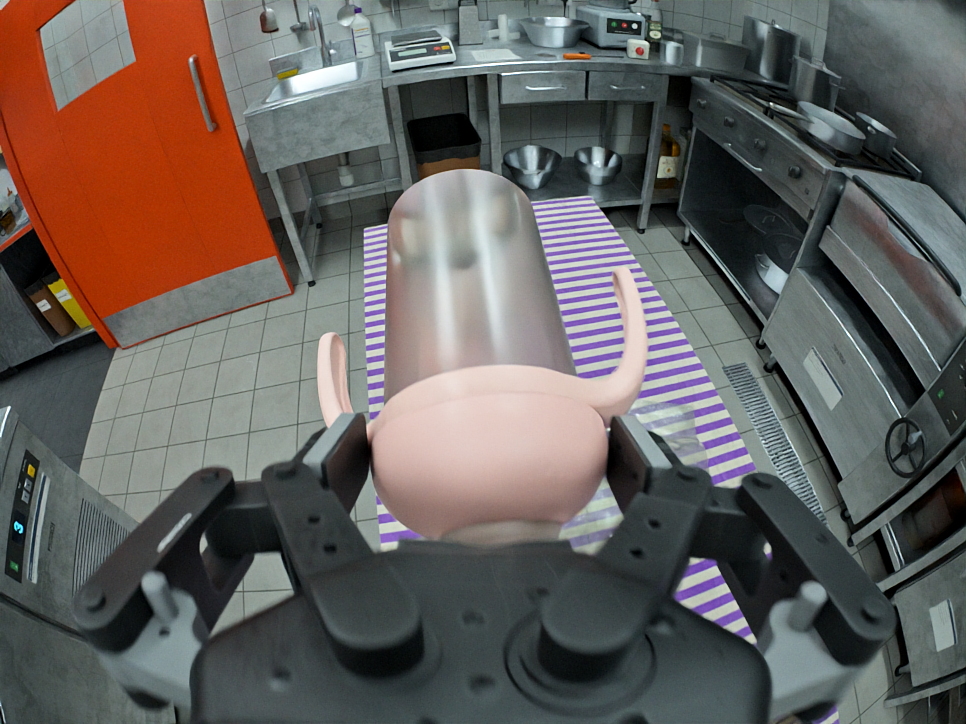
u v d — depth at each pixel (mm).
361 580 55
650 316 592
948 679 419
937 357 724
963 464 627
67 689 440
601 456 128
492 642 55
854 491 1025
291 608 59
